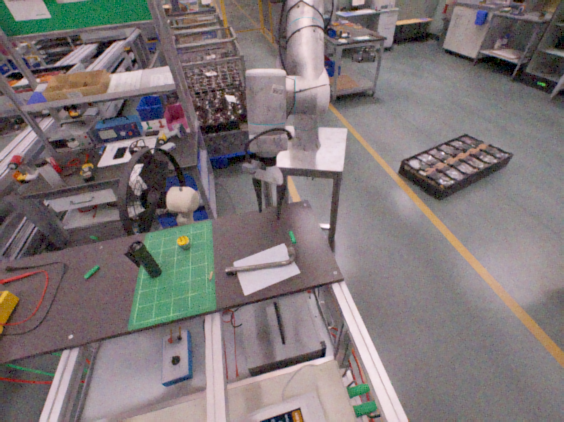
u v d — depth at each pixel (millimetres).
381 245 2106
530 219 2189
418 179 2549
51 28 1760
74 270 871
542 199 2342
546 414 1305
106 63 3968
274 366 1027
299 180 2779
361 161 2946
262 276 805
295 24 712
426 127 3380
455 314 1681
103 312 757
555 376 1412
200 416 745
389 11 5356
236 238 922
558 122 3245
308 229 929
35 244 2022
